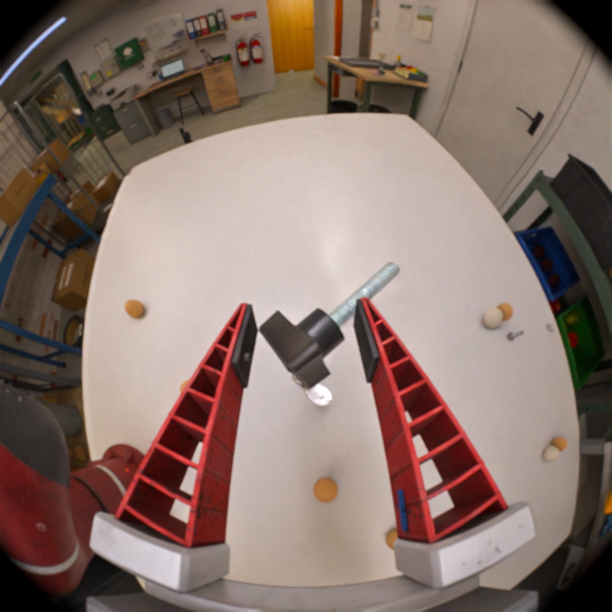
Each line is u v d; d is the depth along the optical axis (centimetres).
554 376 34.8
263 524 29.2
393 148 65.2
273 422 36.9
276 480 32.8
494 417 33.9
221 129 213.0
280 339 9.3
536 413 32.4
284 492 31.9
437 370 38.8
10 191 48.6
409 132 70.8
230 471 5.6
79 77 103.3
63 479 9.2
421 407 6.2
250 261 49.1
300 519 29.6
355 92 248.1
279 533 28.4
